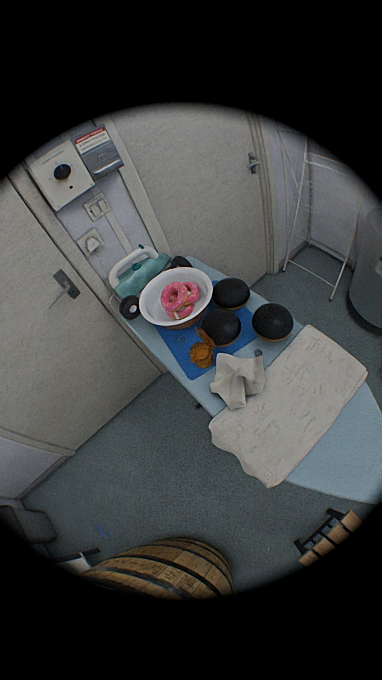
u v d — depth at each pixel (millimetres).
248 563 954
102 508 1349
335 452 468
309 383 570
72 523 1323
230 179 1077
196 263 900
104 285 982
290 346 635
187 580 565
